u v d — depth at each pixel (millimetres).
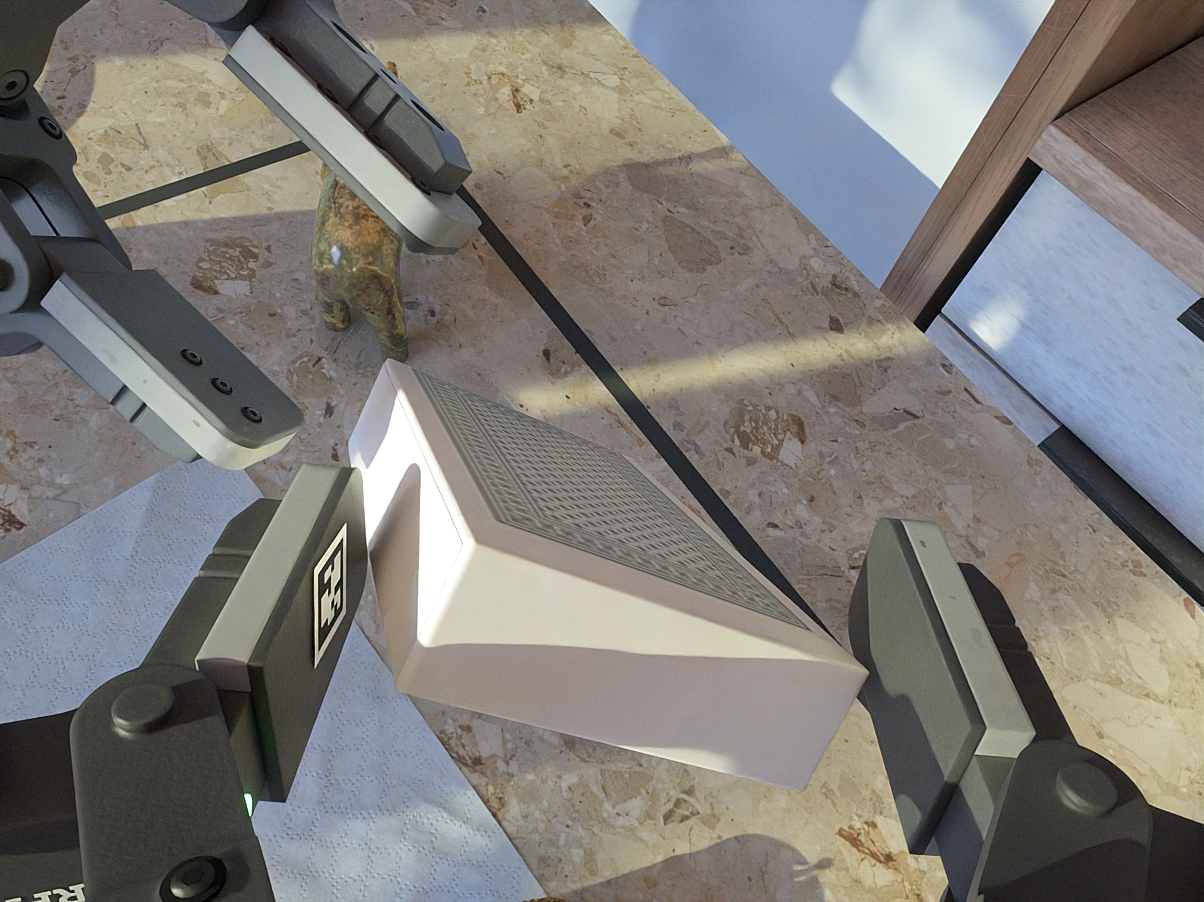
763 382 590
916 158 867
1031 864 75
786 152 1003
